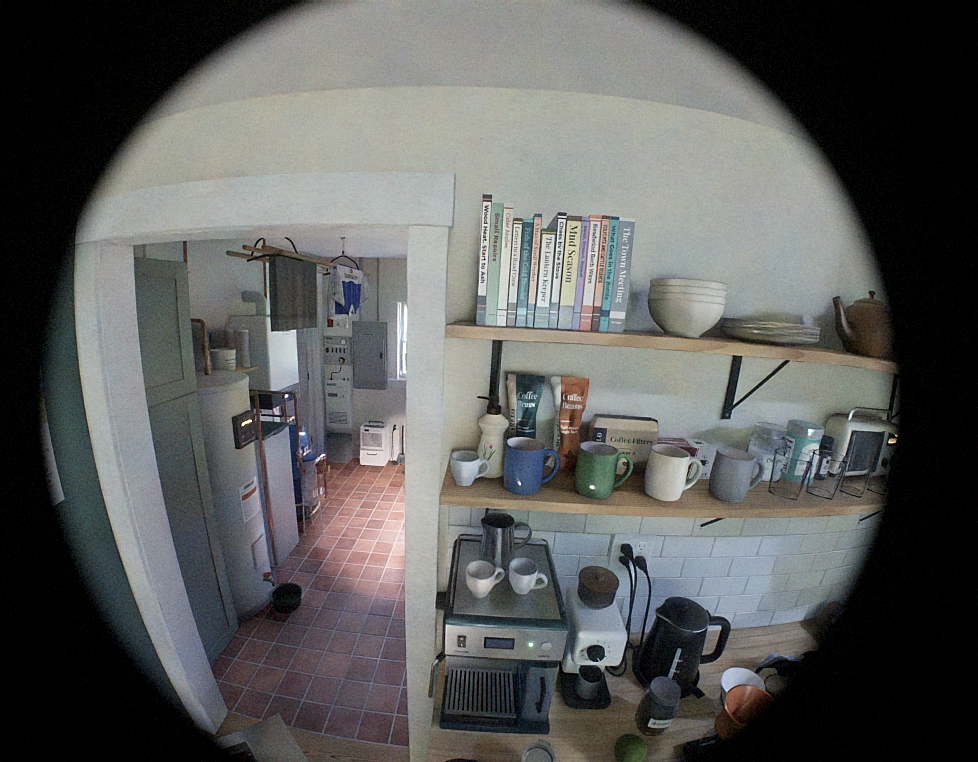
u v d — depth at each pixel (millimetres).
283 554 2580
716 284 647
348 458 4330
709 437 915
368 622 2125
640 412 908
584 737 749
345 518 3207
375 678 1764
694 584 1008
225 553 1914
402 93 766
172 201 815
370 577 2511
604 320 680
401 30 568
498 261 666
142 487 1096
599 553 995
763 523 956
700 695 795
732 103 679
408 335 872
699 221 799
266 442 2329
